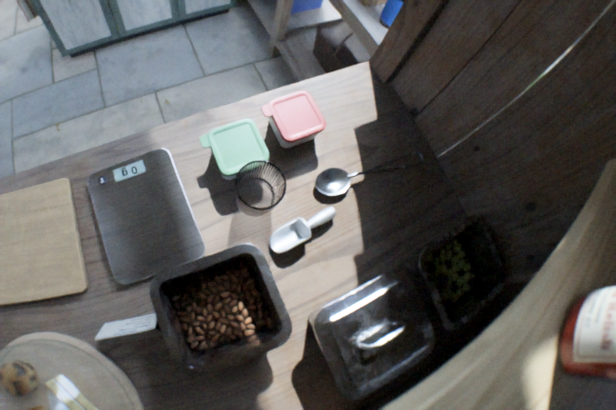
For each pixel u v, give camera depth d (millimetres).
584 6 218
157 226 529
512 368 112
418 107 631
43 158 1545
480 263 450
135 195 553
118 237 517
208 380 424
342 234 543
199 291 474
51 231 514
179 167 599
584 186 271
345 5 1010
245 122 581
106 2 1557
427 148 625
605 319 79
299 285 501
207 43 1916
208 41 1924
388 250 526
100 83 1775
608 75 208
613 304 79
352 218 556
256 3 1892
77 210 553
